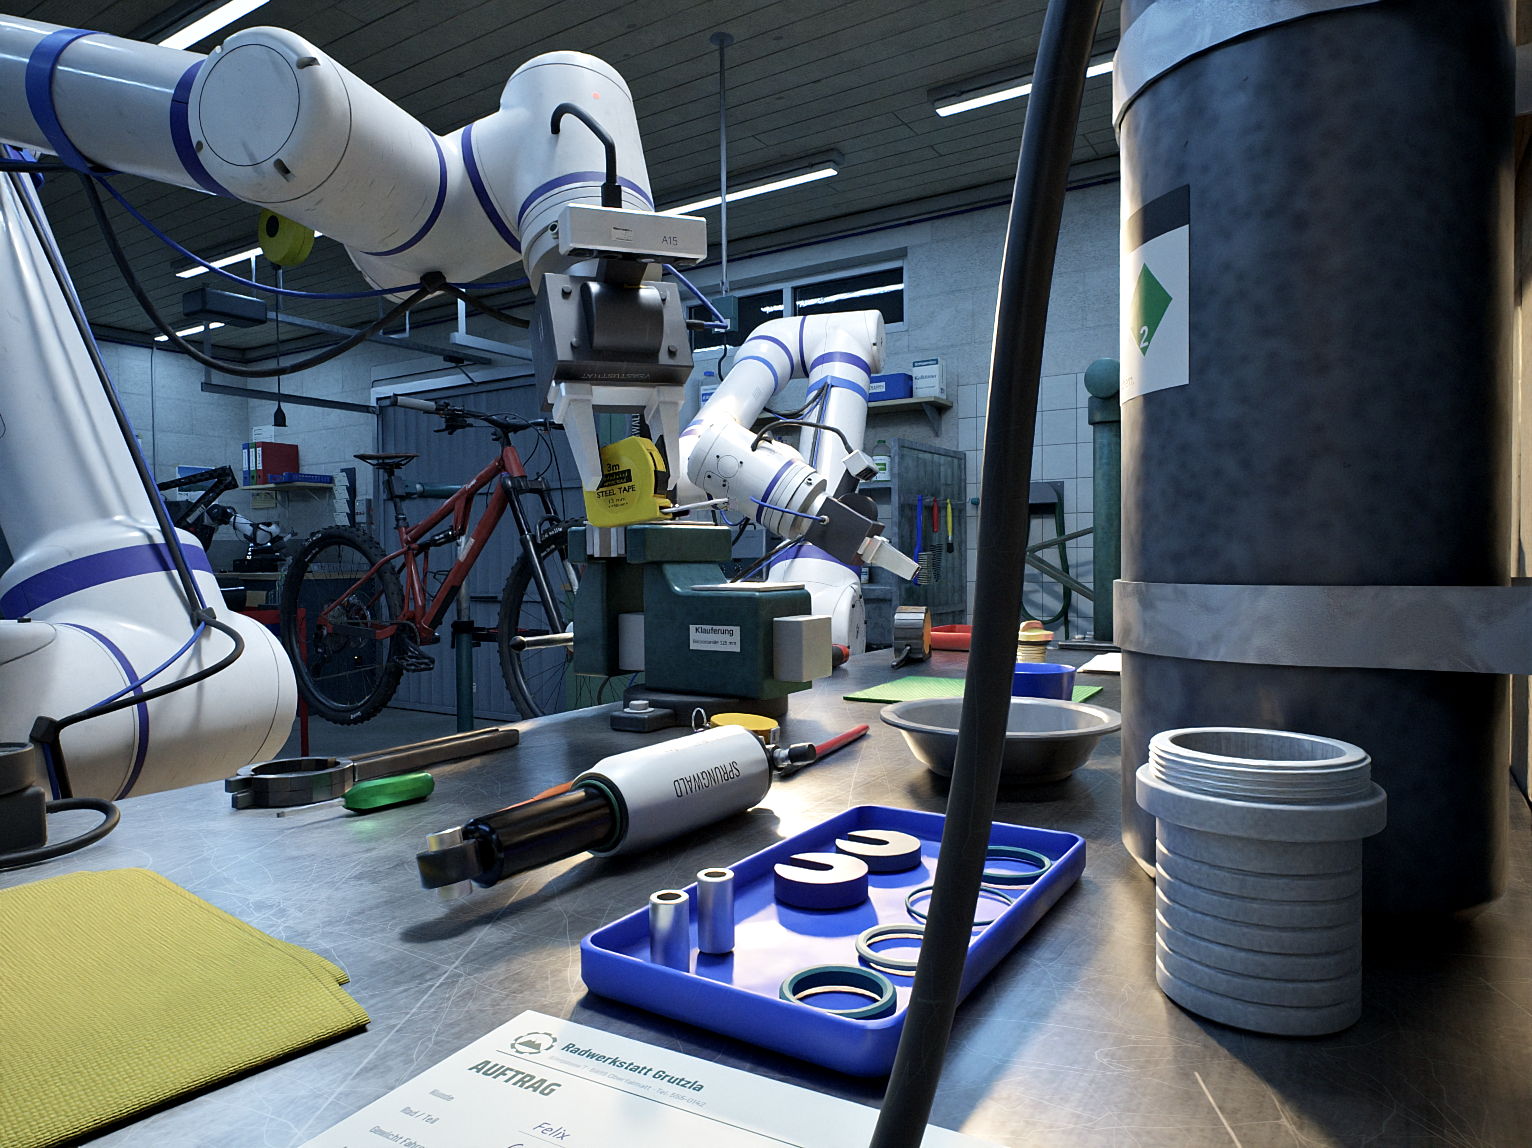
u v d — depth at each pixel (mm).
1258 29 342
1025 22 3032
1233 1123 230
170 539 822
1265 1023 271
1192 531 366
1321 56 334
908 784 573
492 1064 259
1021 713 661
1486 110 335
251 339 7268
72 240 4993
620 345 633
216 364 693
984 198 4340
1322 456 337
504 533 6093
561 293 638
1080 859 397
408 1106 240
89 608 781
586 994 302
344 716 3517
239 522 6256
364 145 593
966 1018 284
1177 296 370
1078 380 4177
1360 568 334
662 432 651
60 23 2983
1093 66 3165
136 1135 230
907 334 4603
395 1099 243
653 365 644
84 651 729
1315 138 335
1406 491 332
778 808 521
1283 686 344
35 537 804
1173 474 374
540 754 671
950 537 4152
